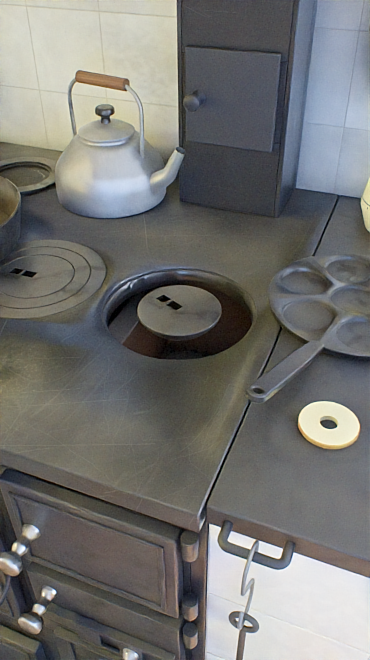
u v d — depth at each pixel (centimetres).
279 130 91.8
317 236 96.1
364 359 71.9
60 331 77.6
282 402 67.2
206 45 88.4
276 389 62.3
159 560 63.7
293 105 91.8
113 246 94.3
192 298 83.1
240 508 56.4
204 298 83.1
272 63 85.2
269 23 83.4
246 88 88.7
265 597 64.8
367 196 93.5
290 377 64.9
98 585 73.9
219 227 98.7
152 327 78.1
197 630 73.9
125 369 71.8
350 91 97.1
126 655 80.2
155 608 71.7
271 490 58.0
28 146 127.0
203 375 70.8
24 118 124.0
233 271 88.3
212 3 84.6
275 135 92.5
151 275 88.9
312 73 97.7
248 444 62.5
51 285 86.0
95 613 79.5
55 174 103.3
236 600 67.6
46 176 115.1
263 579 62.8
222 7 84.4
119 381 70.2
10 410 66.7
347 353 71.8
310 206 104.3
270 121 90.3
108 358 73.4
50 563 74.9
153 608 71.9
